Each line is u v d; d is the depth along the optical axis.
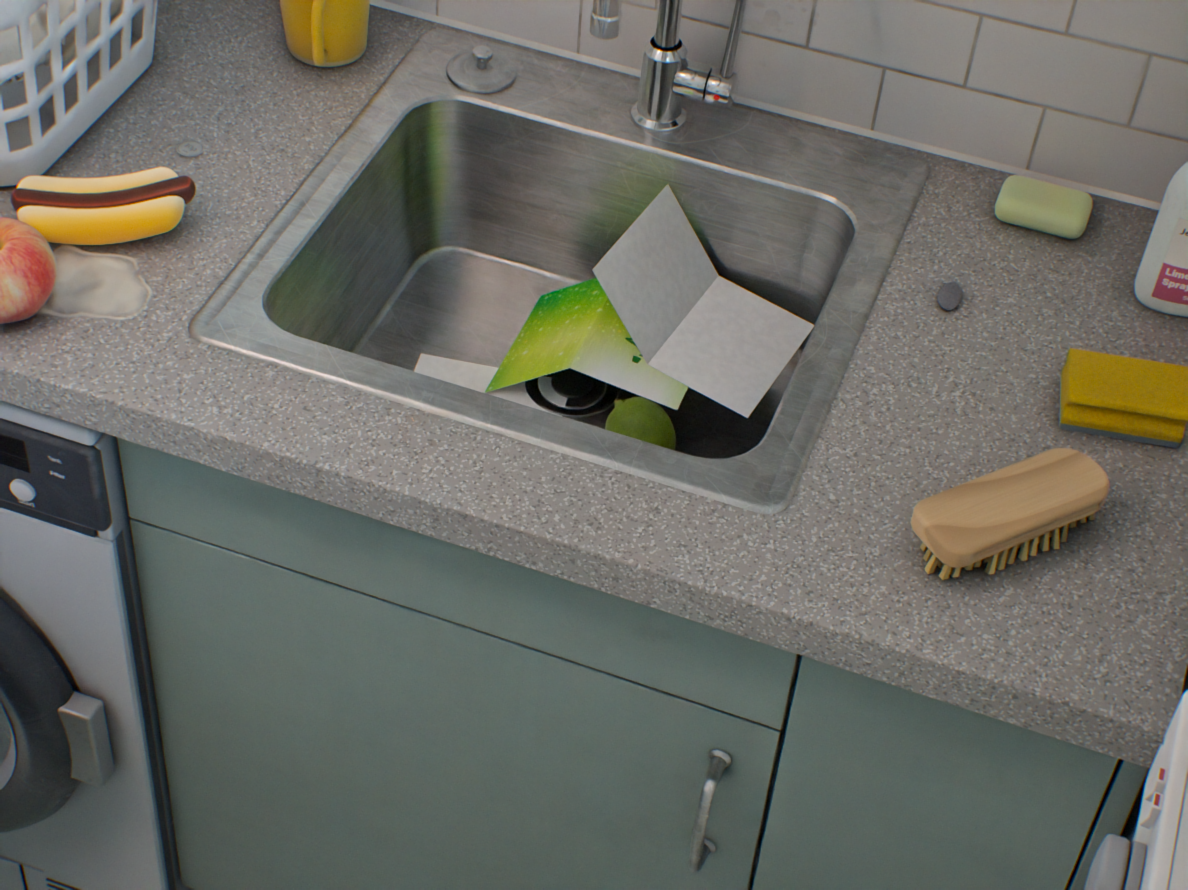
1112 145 1.785
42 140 1.706
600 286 1.858
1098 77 1.746
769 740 1.599
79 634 1.812
